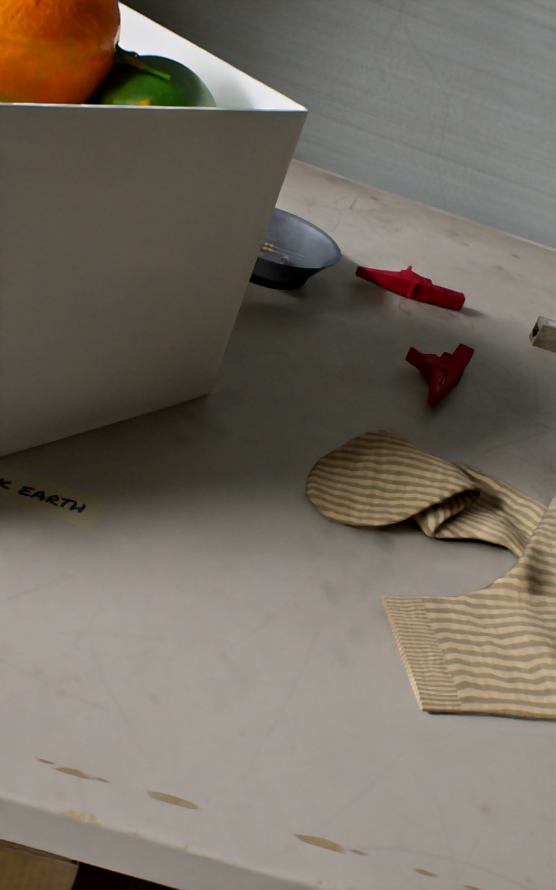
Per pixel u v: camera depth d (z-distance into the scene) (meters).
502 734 0.367
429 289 0.703
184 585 0.381
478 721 0.369
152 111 0.353
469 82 0.880
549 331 0.698
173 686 0.337
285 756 0.327
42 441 0.426
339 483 0.466
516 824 0.333
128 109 0.344
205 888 0.298
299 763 0.326
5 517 0.382
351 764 0.332
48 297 0.373
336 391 0.555
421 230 0.854
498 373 0.647
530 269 0.858
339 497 0.457
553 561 0.458
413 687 0.370
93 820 0.286
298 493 0.458
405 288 0.703
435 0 0.846
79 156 0.340
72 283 0.378
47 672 0.325
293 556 0.417
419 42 0.866
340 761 0.332
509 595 0.430
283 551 0.418
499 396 0.617
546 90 0.876
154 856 0.291
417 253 0.799
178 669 0.344
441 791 0.335
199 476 0.445
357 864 0.300
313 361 0.577
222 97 0.454
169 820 0.293
